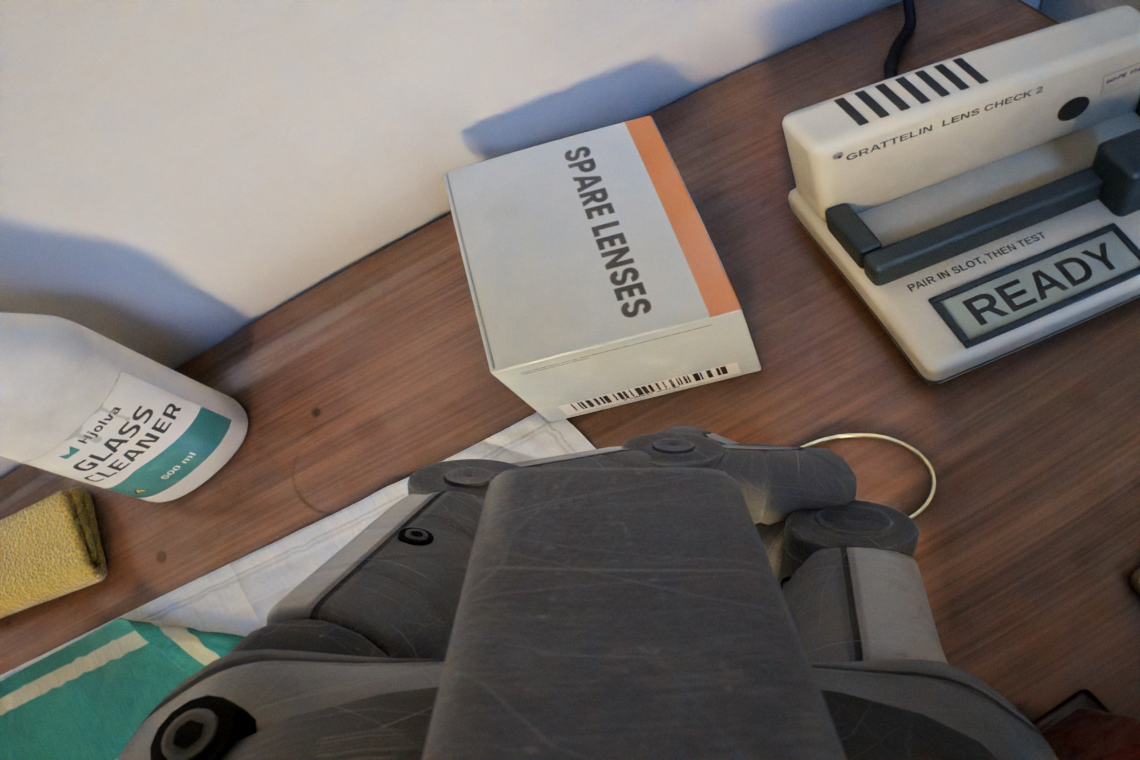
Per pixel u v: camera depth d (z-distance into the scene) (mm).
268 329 466
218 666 64
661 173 354
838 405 365
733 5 415
